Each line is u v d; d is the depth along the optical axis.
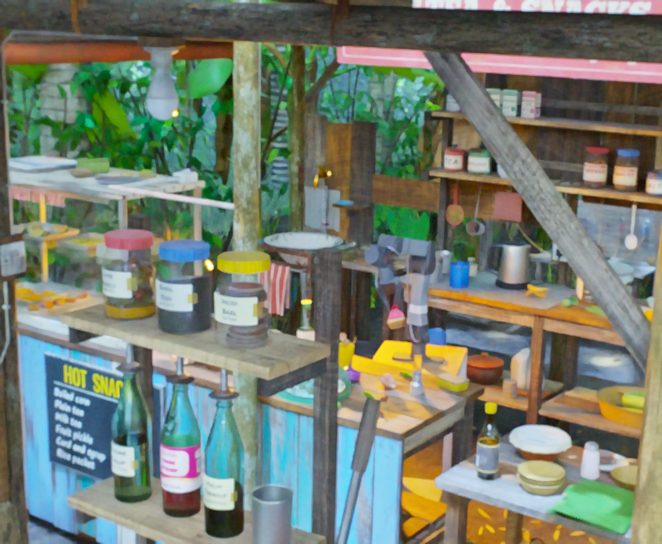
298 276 6.595
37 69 6.245
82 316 1.978
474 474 3.361
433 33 1.670
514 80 5.450
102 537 4.272
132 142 6.130
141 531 1.975
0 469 2.476
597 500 3.167
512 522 3.724
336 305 1.857
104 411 4.104
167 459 1.974
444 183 5.741
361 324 6.217
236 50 3.289
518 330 7.531
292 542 1.925
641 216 7.310
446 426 3.675
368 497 3.473
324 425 1.902
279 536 1.870
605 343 7.315
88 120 6.272
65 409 4.233
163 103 2.034
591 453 3.329
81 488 4.288
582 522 3.052
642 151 5.147
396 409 3.549
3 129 2.354
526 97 5.280
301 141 6.401
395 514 3.424
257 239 3.448
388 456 3.396
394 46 1.729
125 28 2.042
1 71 2.326
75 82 6.100
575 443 5.585
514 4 2.787
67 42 4.993
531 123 5.191
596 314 4.984
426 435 3.568
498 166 5.389
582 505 3.128
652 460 1.593
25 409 4.396
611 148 5.231
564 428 5.577
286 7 1.836
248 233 3.417
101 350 4.061
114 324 1.935
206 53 5.685
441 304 5.375
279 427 3.633
